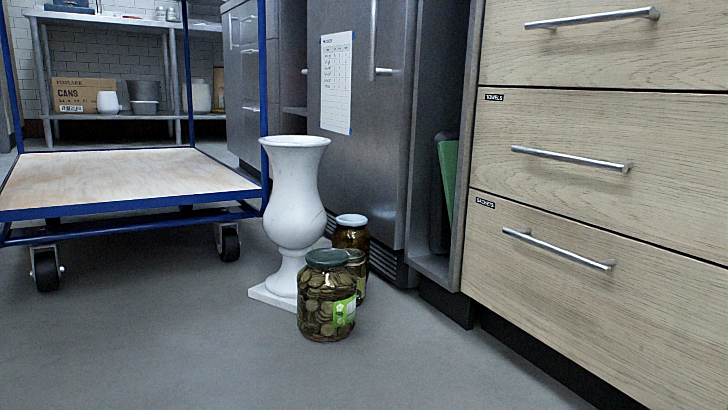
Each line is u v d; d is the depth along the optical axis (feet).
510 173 2.817
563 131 2.462
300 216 3.598
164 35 13.262
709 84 1.853
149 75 13.549
